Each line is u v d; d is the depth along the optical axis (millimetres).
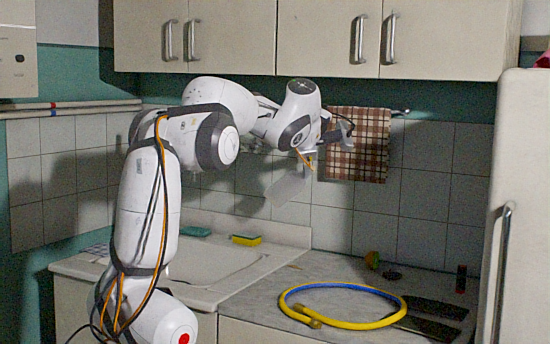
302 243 2013
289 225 2029
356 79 1859
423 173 1791
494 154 1099
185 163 1057
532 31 1598
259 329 1461
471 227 1742
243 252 1978
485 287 1135
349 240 1938
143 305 942
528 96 1052
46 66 1903
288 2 1610
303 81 1428
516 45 1548
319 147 1947
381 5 1488
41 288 1977
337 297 1575
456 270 1780
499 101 1082
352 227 1927
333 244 1968
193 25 1727
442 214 1779
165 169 997
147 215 987
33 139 1883
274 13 1635
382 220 1874
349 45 1543
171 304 986
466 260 1762
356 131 1820
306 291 1613
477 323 1159
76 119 2032
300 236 2013
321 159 1949
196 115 1056
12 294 1876
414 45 1461
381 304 1533
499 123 1084
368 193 1885
